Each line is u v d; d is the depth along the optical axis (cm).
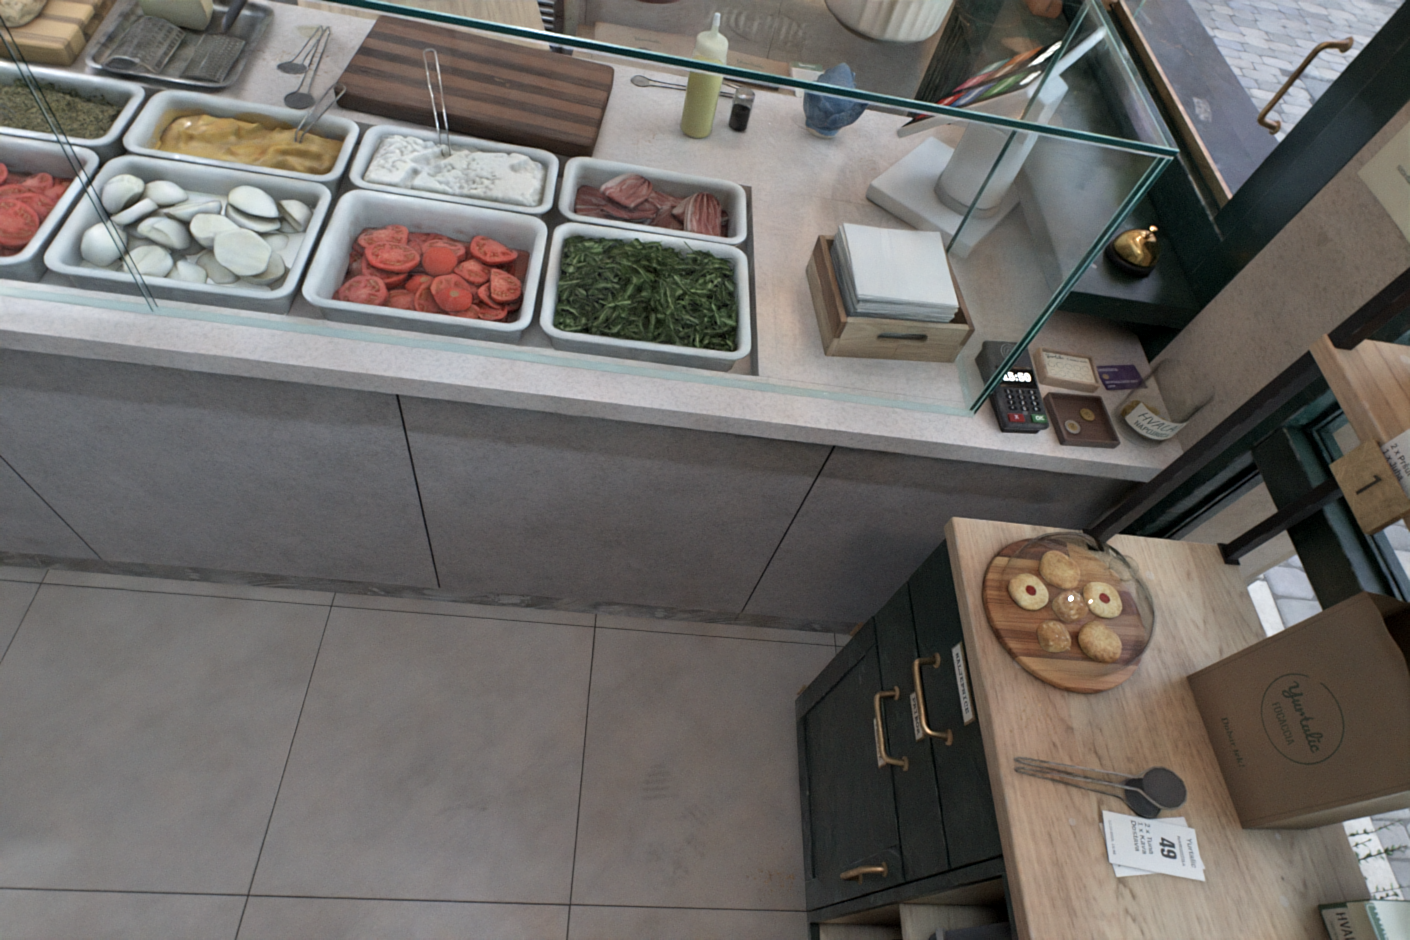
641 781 174.1
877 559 165.7
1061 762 95.2
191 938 145.1
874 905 126.0
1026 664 100.1
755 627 198.9
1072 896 87.0
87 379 119.3
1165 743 99.1
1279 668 91.6
